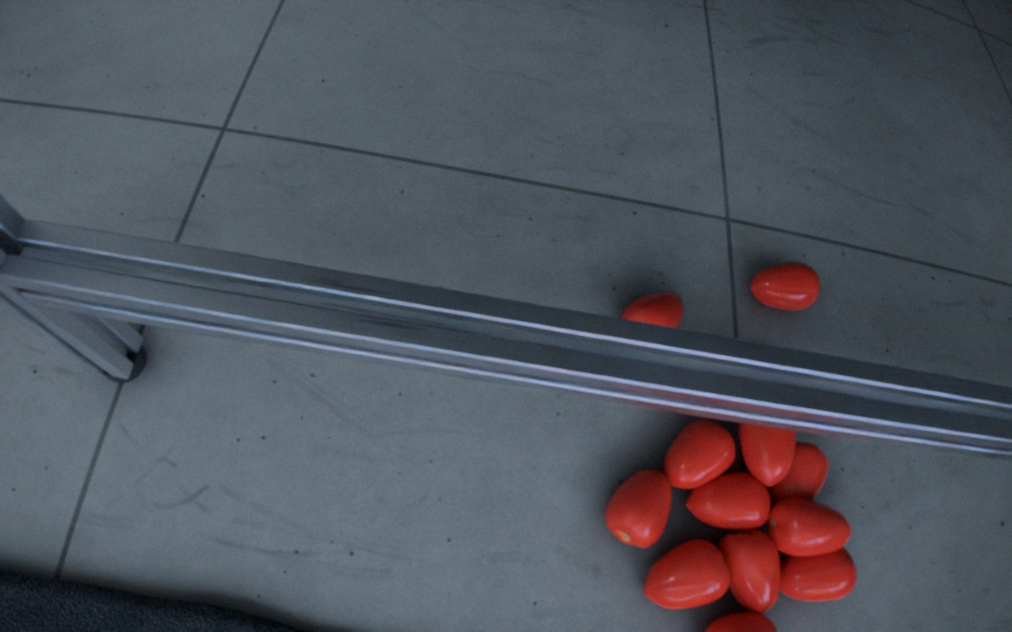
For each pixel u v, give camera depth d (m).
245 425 0.515
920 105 0.815
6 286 0.331
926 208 0.725
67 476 0.477
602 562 0.501
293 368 0.542
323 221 0.610
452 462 0.522
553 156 0.681
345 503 0.498
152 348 0.534
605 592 0.490
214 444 0.505
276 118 0.660
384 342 0.329
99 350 0.445
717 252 0.651
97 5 0.711
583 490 0.525
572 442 0.542
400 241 0.611
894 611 0.505
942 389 0.357
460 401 0.546
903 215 0.713
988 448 0.371
